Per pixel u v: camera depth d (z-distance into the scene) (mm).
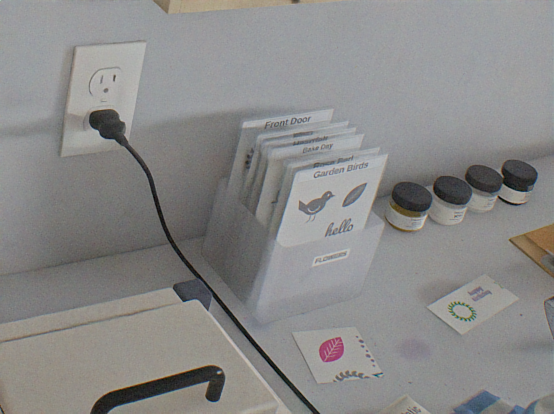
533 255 1077
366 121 1085
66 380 717
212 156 994
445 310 972
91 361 740
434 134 1159
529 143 1277
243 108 984
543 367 903
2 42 819
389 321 947
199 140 975
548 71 1223
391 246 1068
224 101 968
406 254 1057
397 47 1055
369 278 1009
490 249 1085
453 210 1106
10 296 905
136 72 893
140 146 942
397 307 969
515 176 1161
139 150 944
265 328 916
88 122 891
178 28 900
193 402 715
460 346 922
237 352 772
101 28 860
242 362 762
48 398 697
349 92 1050
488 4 1100
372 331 930
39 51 840
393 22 1035
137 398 671
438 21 1070
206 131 974
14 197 898
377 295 984
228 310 926
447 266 1045
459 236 1102
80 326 775
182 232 1024
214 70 943
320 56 1004
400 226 1089
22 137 872
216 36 926
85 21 849
